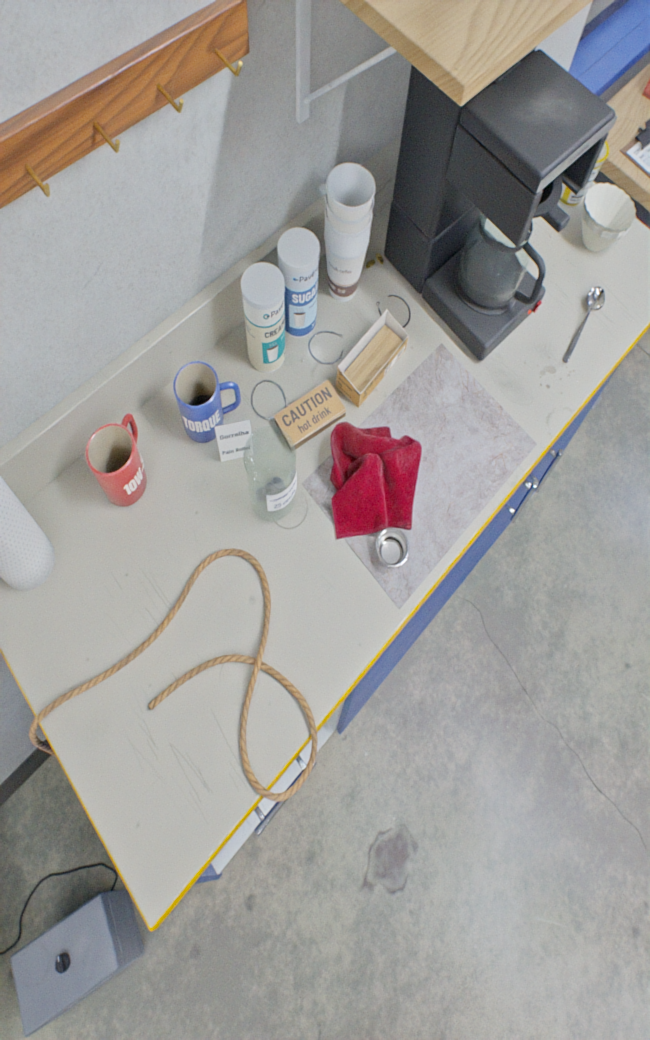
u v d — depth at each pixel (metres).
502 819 1.687
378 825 1.663
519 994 1.533
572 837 1.679
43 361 0.873
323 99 0.997
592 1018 1.523
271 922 1.562
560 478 2.115
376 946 1.555
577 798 1.719
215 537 0.978
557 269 1.246
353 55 0.991
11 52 0.614
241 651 0.911
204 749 0.855
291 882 1.599
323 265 1.213
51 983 1.272
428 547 0.991
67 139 0.688
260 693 0.889
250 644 0.916
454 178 0.967
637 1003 1.541
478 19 0.660
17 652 0.891
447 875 1.626
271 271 0.995
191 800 0.830
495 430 1.085
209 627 0.922
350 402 1.092
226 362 1.110
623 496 2.102
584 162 0.958
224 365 1.107
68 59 0.660
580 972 1.559
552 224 0.956
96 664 0.891
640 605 1.952
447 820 1.677
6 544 0.818
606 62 1.773
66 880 1.571
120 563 0.952
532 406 1.112
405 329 1.163
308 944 1.548
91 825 1.622
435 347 1.151
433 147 0.972
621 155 1.703
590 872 1.649
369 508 0.988
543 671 1.852
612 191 1.243
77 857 1.592
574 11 0.701
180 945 1.531
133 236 0.865
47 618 0.913
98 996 1.482
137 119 0.739
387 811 1.677
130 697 0.876
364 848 1.639
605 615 1.932
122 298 0.917
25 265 0.763
